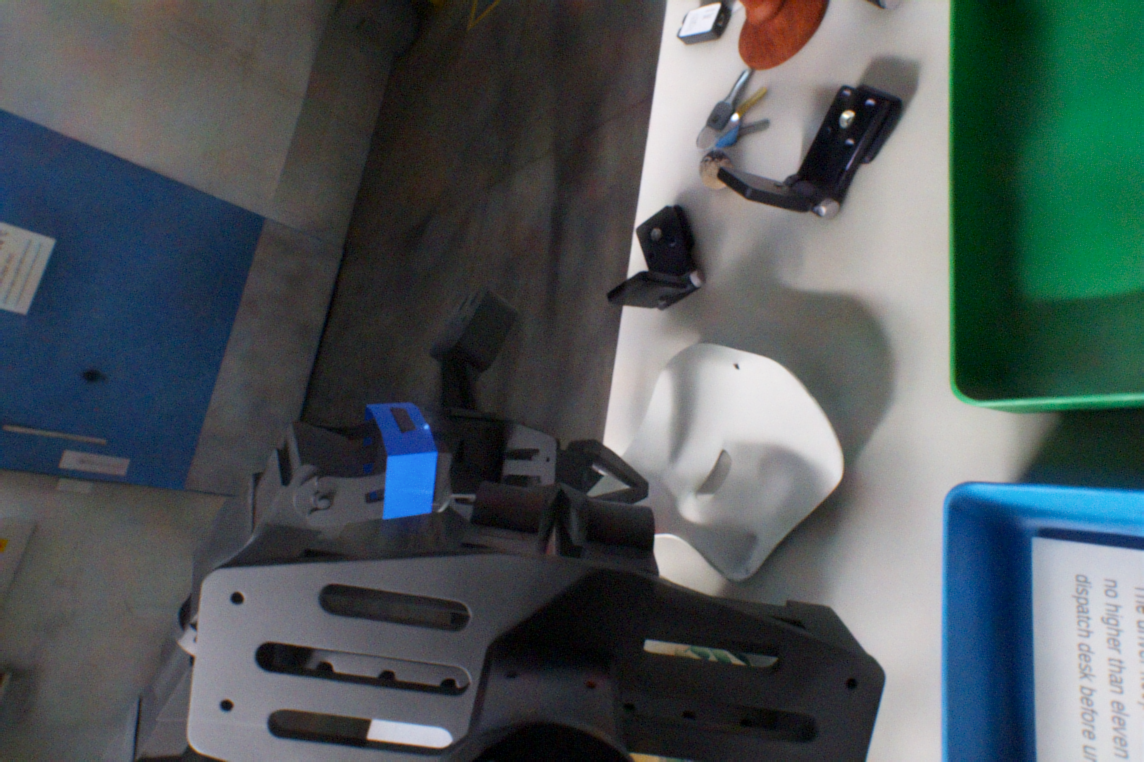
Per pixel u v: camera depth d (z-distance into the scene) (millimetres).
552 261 2354
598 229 2189
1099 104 306
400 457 314
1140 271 276
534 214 2553
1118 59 306
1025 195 318
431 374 2857
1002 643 274
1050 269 301
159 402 3580
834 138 397
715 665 137
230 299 3866
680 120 547
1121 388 269
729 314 446
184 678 311
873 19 423
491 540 161
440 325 2927
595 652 134
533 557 130
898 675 304
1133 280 277
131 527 3555
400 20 4466
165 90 3839
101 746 3414
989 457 301
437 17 4304
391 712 135
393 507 324
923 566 309
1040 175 316
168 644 342
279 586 129
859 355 364
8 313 3198
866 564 329
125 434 3465
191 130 3912
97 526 3458
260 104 4197
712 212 487
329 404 3789
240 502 330
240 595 133
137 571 3559
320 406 3905
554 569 131
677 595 133
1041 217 310
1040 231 309
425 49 4310
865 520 336
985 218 320
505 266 2615
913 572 312
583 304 2134
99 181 3482
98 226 3462
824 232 405
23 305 3235
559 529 223
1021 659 269
